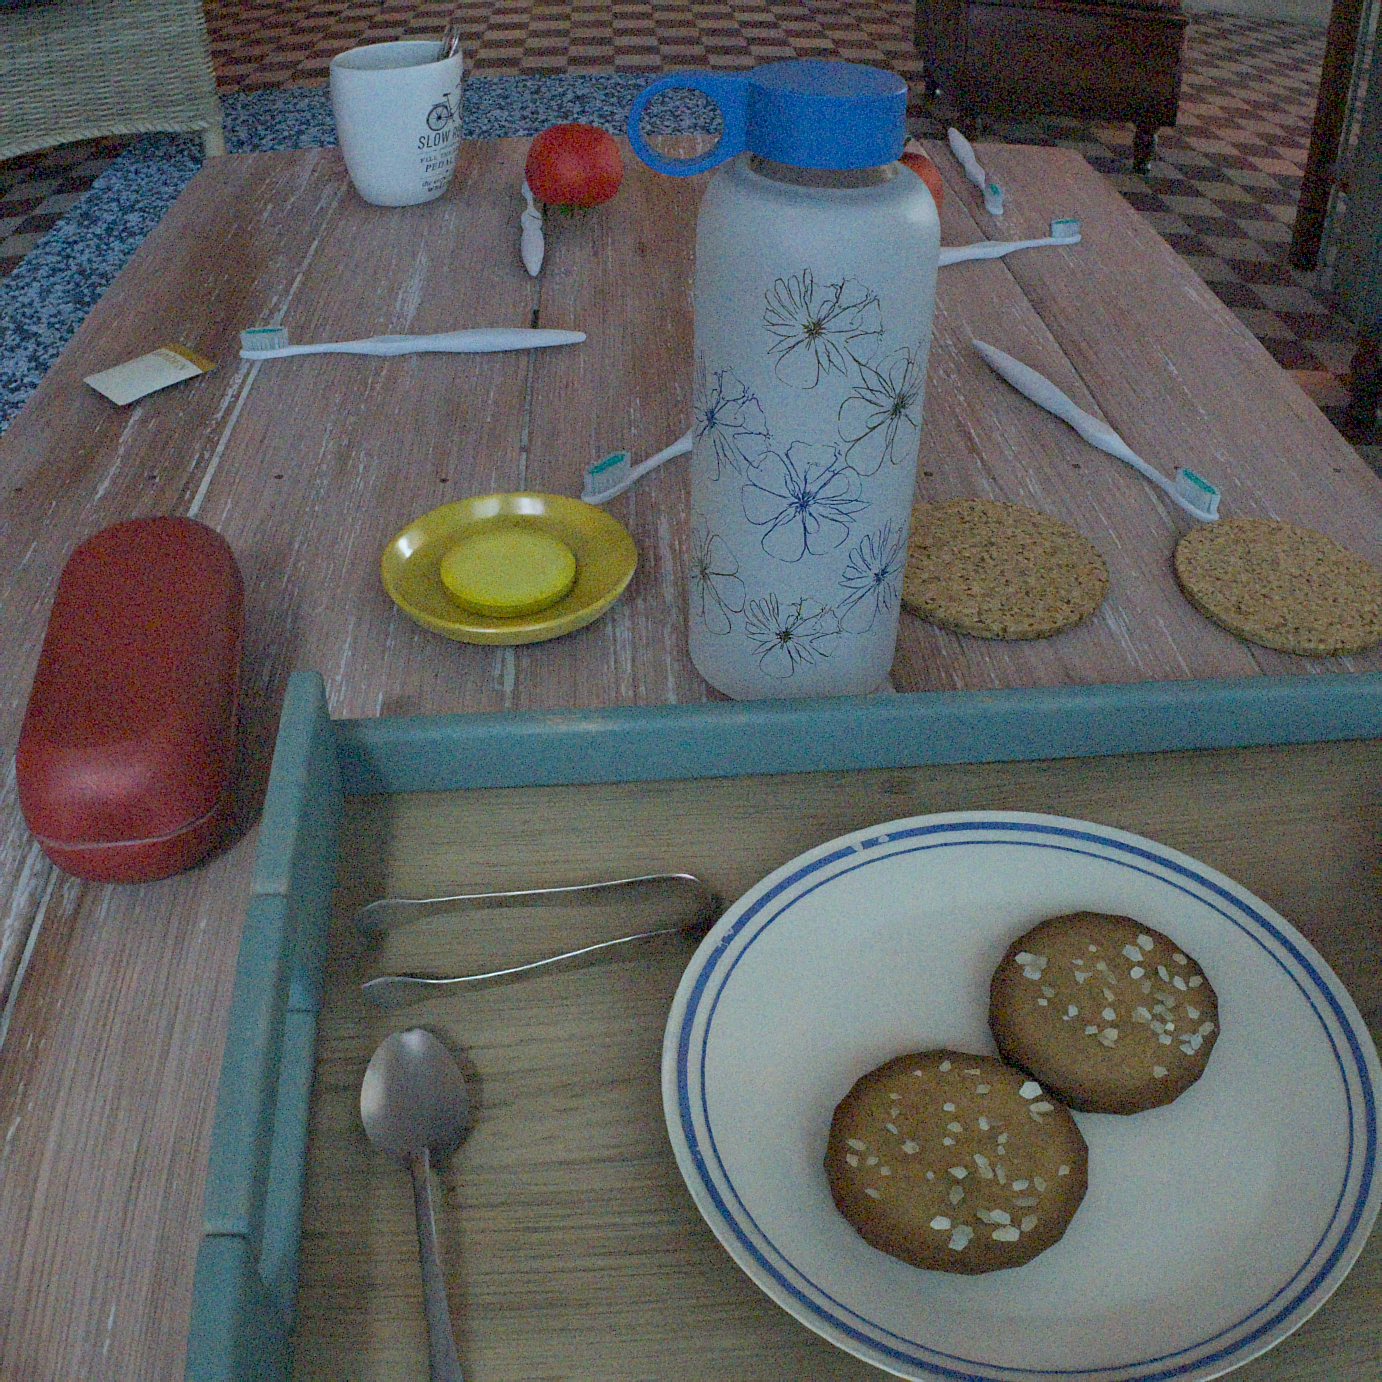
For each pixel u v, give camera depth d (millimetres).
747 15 3313
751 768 471
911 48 3075
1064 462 669
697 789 469
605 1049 385
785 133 400
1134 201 2237
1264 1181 342
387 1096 365
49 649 448
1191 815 463
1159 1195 342
